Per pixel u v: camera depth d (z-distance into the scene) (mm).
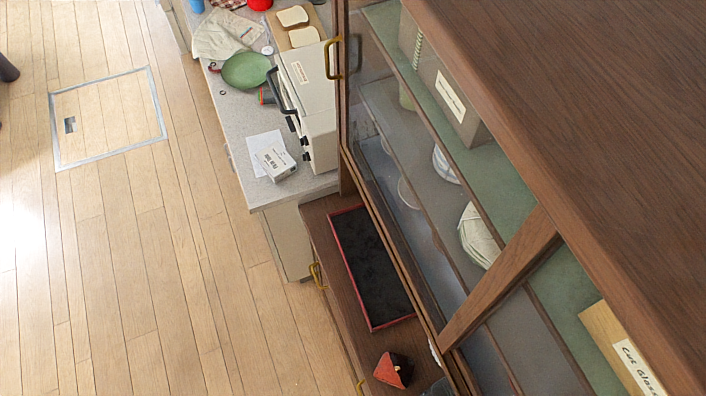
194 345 2154
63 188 2563
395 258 1143
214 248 2400
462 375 1009
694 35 482
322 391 2065
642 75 451
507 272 586
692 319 331
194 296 2271
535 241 498
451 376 1007
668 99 436
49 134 2747
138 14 3285
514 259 557
